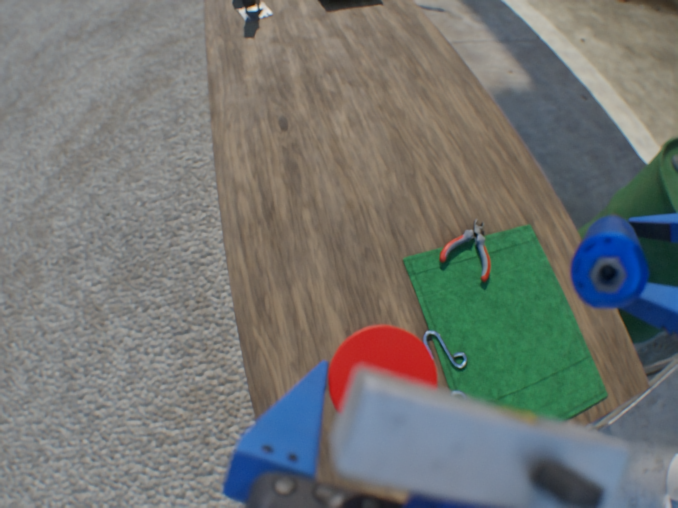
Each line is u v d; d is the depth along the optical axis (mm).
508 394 501
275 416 161
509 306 564
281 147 705
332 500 111
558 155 1703
